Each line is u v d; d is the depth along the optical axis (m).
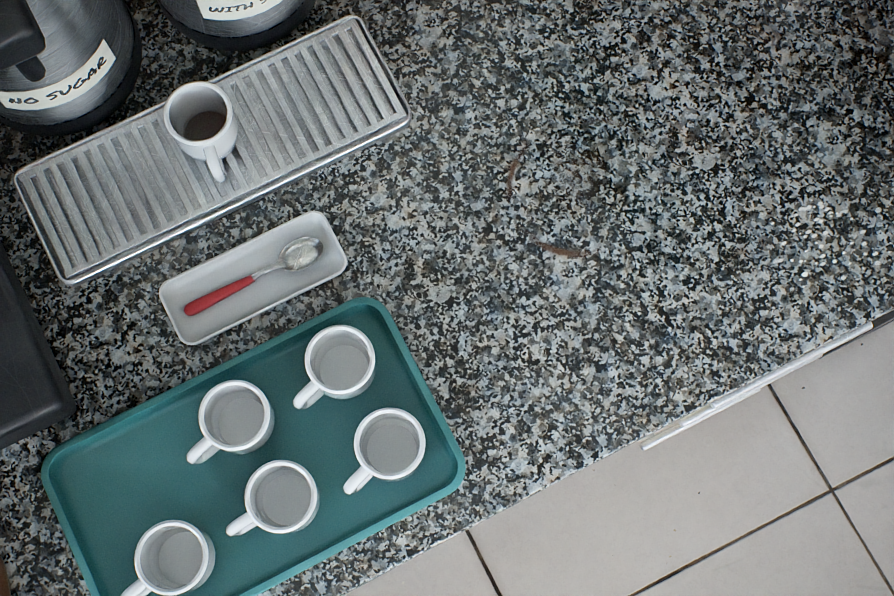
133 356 0.983
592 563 1.828
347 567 0.947
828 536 1.837
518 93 1.032
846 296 0.993
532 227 1.006
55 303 0.993
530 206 1.010
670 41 1.042
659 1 1.050
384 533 0.952
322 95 1.027
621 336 0.986
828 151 1.020
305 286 0.988
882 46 1.040
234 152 1.016
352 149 1.006
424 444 0.911
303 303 0.993
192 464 0.961
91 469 0.960
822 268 0.998
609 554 1.831
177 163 1.014
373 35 1.043
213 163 0.951
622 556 1.830
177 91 0.958
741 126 1.025
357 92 1.014
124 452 0.963
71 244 0.986
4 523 0.955
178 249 1.003
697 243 1.003
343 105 1.025
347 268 0.999
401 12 1.048
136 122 1.009
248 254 0.998
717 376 0.979
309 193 1.013
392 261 1.000
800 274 0.997
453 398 0.975
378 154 1.020
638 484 1.854
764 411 1.878
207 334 0.980
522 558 1.830
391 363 0.978
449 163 1.018
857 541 1.836
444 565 1.828
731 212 1.009
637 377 0.979
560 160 1.019
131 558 0.945
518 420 0.971
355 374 0.970
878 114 1.027
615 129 1.025
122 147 1.004
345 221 1.008
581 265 0.999
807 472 1.858
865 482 1.854
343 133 1.007
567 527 1.840
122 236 0.987
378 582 1.823
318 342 0.938
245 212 1.009
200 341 0.974
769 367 0.981
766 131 1.024
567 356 0.983
